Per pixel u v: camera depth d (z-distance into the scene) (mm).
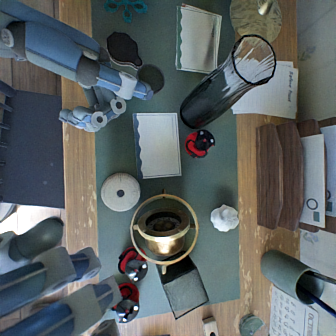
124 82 252
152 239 313
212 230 438
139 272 361
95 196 382
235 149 450
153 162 404
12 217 1001
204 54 427
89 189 379
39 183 622
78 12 372
